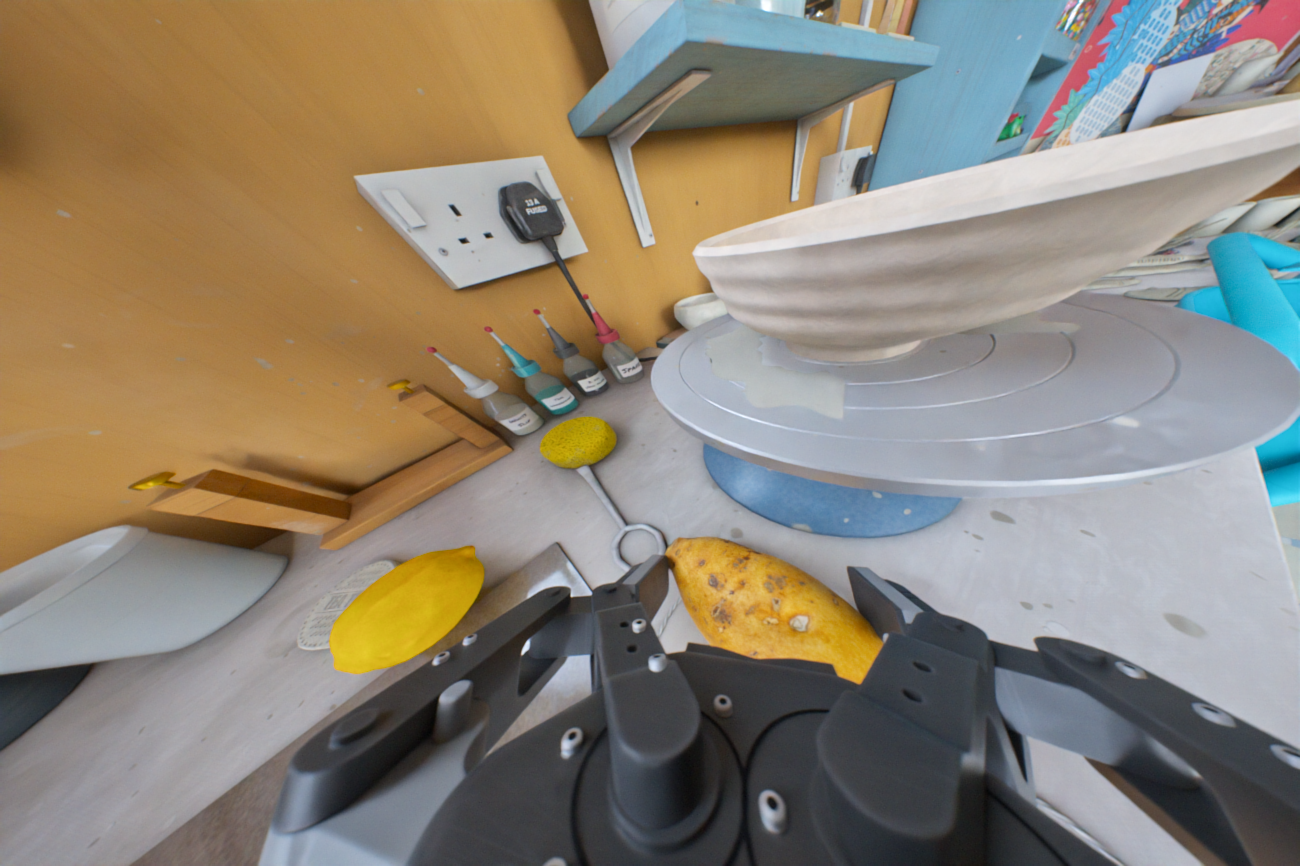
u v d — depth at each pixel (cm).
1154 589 10.1
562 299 31.9
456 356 27.9
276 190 17.1
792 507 14.7
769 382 9.8
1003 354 8.2
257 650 16.4
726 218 41.9
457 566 14.4
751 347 12.6
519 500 21.7
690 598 10.5
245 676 15.2
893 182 61.8
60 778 13.2
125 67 13.1
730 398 9.6
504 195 21.2
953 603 11.0
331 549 21.5
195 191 15.6
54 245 14.0
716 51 17.8
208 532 22.7
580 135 24.9
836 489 14.3
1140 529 11.6
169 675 16.3
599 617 6.4
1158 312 8.1
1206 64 67.9
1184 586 10.0
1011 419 6.3
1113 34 56.4
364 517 22.6
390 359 24.7
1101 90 62.0
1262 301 18.4
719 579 10.2
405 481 25.7
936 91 49.9
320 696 13.6
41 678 16.5
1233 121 5.2
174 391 18.3
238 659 16.2
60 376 15.7
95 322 15.6
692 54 17.4
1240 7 62.1
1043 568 11.3
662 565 11.7
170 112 14.2
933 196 9.6
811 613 8.5
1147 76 70.2
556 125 24.1
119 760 13.3
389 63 17.5
